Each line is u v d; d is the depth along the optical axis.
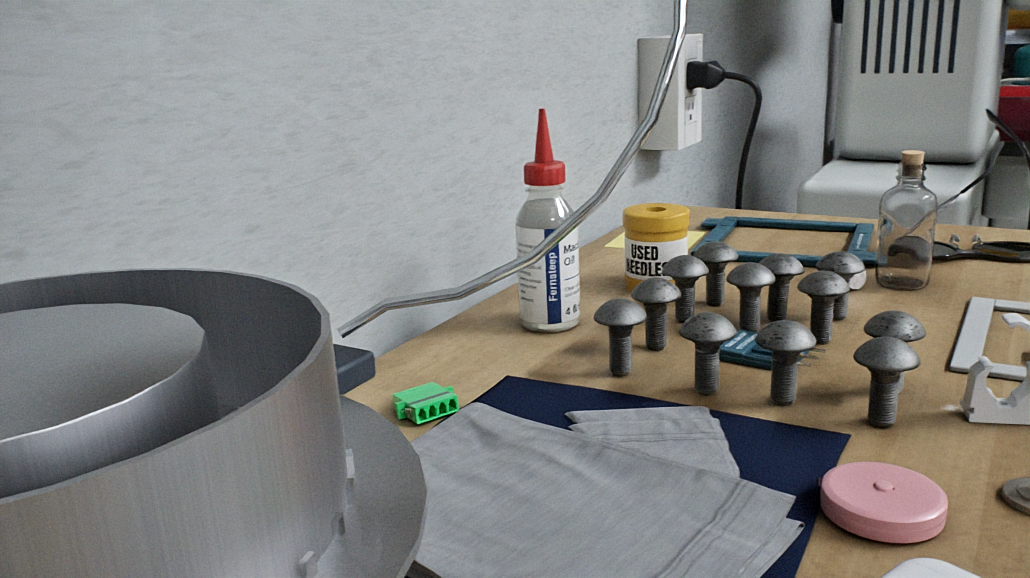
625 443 0.443
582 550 0.350
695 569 0.336
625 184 0.950
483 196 0.712
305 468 0.186
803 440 0.447
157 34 0.439
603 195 0.262
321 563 0.192
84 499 0.144
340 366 0.282
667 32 1.002
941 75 1.032
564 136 0.818
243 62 0.488
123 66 0.425
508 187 0.743
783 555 0.356
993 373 0.509
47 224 0.402
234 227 0.495
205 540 0.162
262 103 0.503
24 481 0.166
